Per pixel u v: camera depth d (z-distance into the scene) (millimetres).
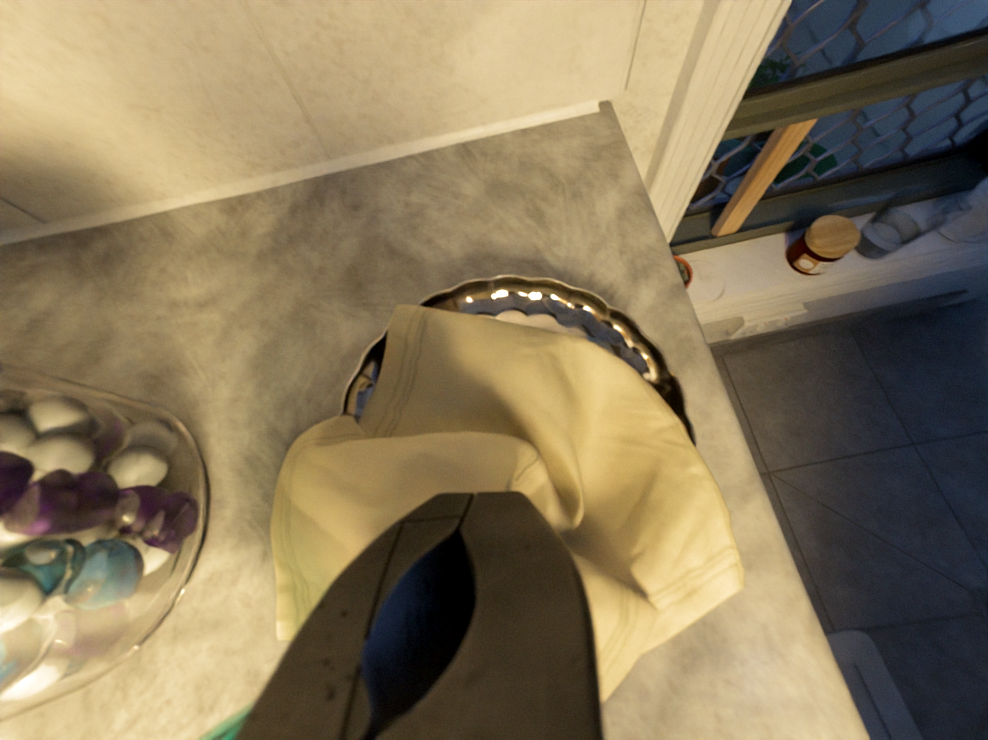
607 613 173
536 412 208
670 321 252
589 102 305
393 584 103
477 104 290
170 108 256
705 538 195
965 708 786
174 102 253
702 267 732
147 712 215
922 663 809
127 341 284
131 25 217
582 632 85
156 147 276
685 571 191
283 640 219
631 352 238
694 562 193
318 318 275
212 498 245
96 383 276
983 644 811
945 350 979
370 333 268
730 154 630
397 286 277
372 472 195
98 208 311
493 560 107
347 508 193
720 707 193
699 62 284
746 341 946
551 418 206
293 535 210
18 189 288
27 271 310
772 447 948
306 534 204
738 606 204
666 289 259
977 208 655
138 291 296
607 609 173
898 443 927
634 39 273
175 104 254
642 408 221
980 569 846
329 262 288
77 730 216
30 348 289
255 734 76
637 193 282
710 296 714
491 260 277
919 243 708
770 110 487
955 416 934
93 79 236
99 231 316
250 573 230
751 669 196
